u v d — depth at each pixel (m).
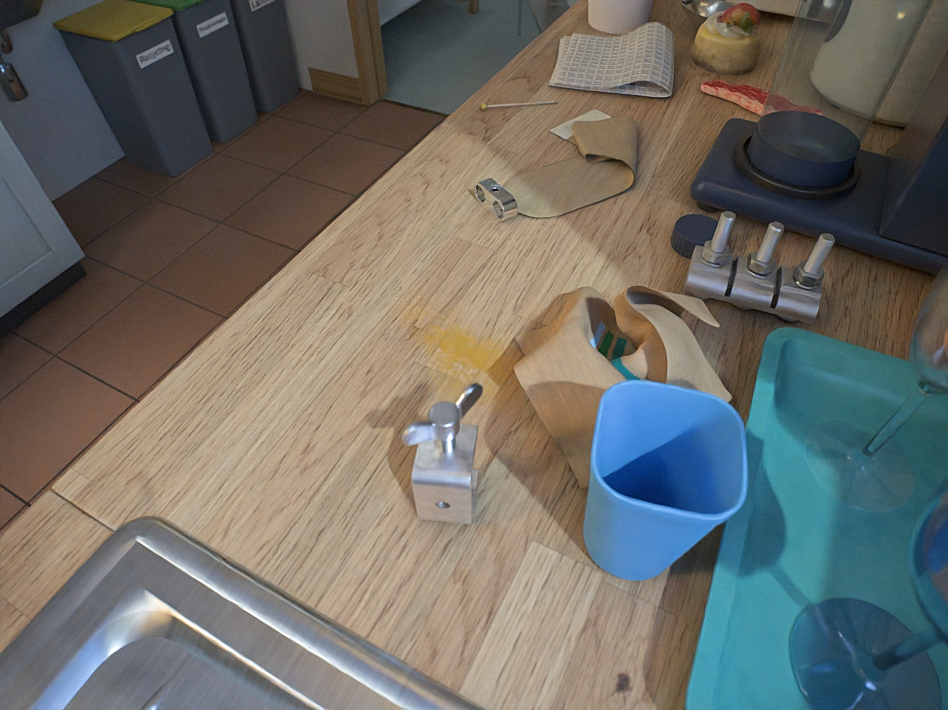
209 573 0.314
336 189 2.114
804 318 0.413
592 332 0.407
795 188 0.482
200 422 0.382
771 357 0.381
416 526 0.335
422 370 0.409
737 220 0.516
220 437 0.375
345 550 0.326
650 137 0.607
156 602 0.306
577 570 0.318
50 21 1.879
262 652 0.290
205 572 0.315
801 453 0.358
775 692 0.274
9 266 1.552
